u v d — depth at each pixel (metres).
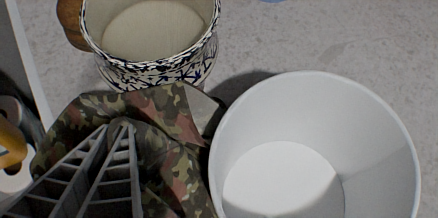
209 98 0.219
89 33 0.192
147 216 0.165
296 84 0.217
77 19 0.305
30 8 0.340
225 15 0.345
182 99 0.200
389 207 0.206
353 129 0.237
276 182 0.275
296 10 0.352
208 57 0.219
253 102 0.215
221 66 0.323
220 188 0.246
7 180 0.644
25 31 0.329
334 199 0.271
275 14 0.348
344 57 0.333
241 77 0.319
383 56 0.337
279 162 0.281
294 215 0.265
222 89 0.314
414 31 0.352
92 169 0.123
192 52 0.189
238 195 0.270
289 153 0.284
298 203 0.269
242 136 0.248
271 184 0.274
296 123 0.262
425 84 0.327
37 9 0.340
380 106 0.206
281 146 0.286
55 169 0.117
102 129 0.146
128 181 0.111
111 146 0.135
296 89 0.222
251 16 0.346
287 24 0.344
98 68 0.222
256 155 0.282
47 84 0.308
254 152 0.283
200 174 0.239
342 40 0.341
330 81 0.213
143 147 0.167
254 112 0.229
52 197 0.114
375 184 0.230
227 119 0.196
